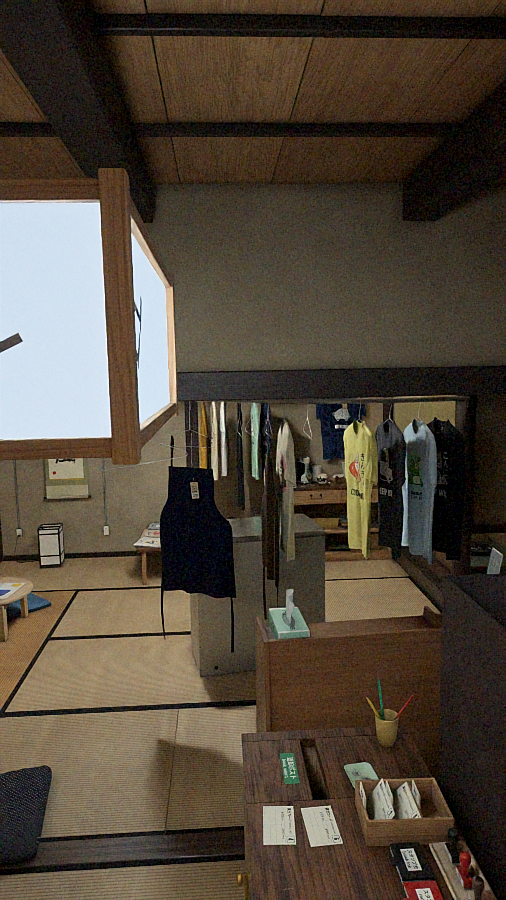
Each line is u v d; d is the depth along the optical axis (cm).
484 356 218.7
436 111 151.1
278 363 214.9
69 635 434.9
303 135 157.5
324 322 214.0
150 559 606.3
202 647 370.7
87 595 512.0
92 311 41.9
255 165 188.6
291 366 215.3
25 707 342.4
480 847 139.2
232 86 135.6
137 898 216.9
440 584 481.2
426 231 212.0
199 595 366.3
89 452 42.3
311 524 391.6
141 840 243.0
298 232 209.6
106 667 386.8
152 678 371.8
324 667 225.5
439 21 109.6
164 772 284.6
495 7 107.2
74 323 42.0
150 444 607.6
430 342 217.0
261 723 237.8
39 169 188.3
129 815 257.5
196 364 213.4
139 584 535.9
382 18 109.0
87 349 42.2
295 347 214.5
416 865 133.3
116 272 40.6
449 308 215.8
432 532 348.9
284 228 209.2
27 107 144.2
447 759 158.5
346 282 212.7
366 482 318.4
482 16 109.9
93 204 41.0
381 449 340.4
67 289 41.6
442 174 171.0
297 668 224.3
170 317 84.1
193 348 212.6
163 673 377.6
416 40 117.5
